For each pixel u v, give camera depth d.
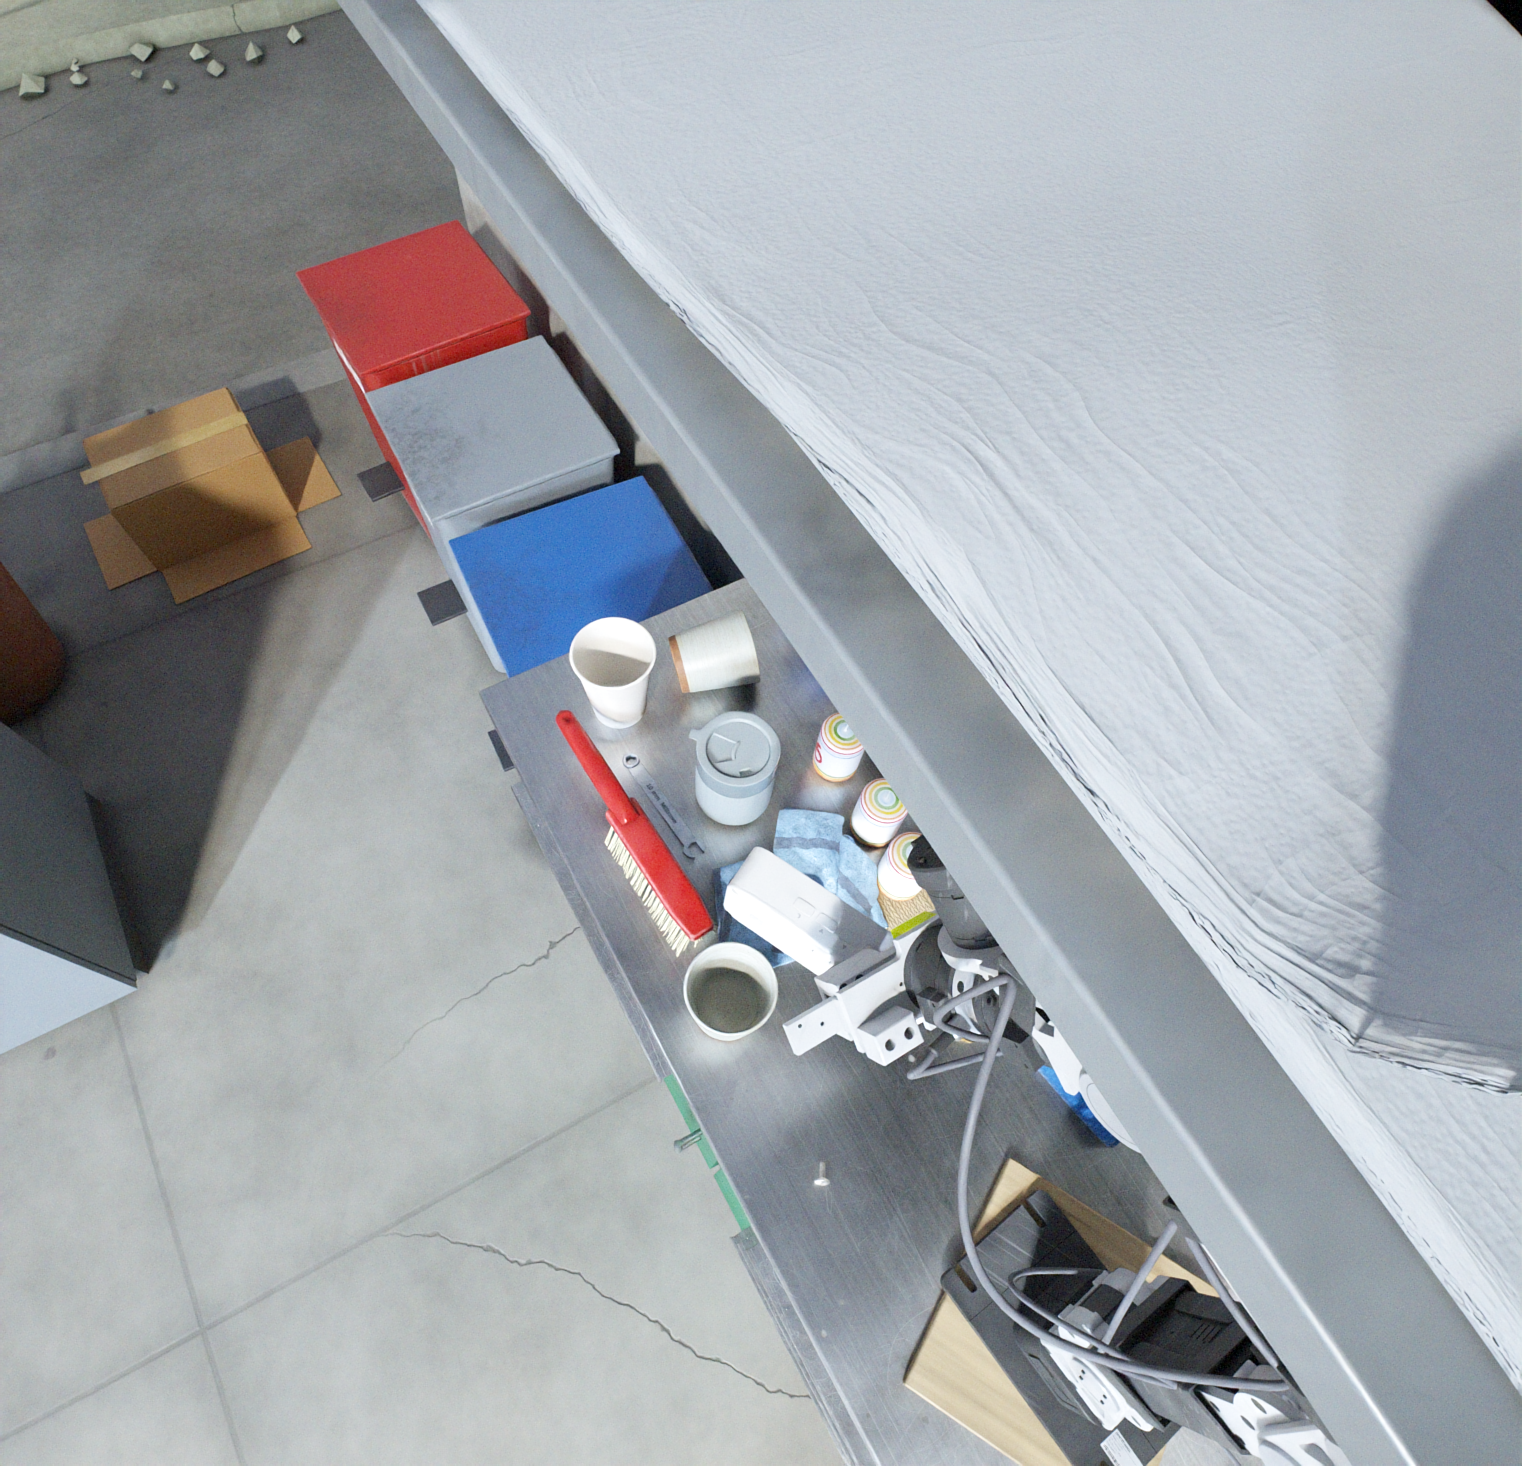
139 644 2.080
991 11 0.301
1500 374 0.222
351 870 1.866
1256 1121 0.153
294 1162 1.620
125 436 2.072
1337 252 0.243
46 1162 1.598
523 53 0.279
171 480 2.019
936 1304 0.784
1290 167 0.269
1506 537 0.189
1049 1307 0.732
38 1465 1.400
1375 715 0.164
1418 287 0.239
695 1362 1.514
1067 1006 0.169
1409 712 0.165
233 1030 1.715
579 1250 1.581
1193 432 0.192
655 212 0.246
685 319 0.224
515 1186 1.621
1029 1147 0.844
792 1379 1.509
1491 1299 0.140
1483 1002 0.122
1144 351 0.207
